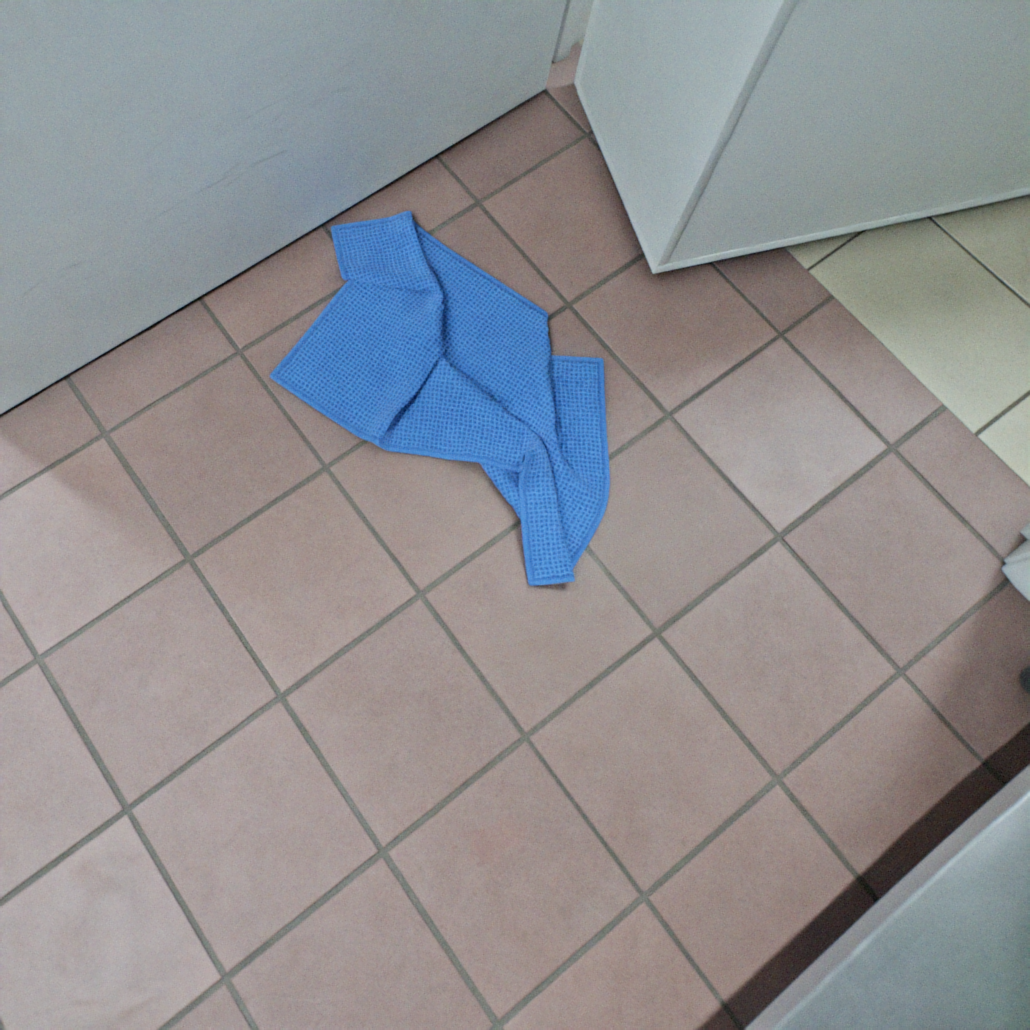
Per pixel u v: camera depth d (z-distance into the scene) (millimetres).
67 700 975
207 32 802
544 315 1142
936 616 1026
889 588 1036
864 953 729
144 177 901
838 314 1158
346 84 981
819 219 1128
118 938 897
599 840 938
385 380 1108
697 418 1104
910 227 1205
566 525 1050
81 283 973
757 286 1169
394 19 945
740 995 893
